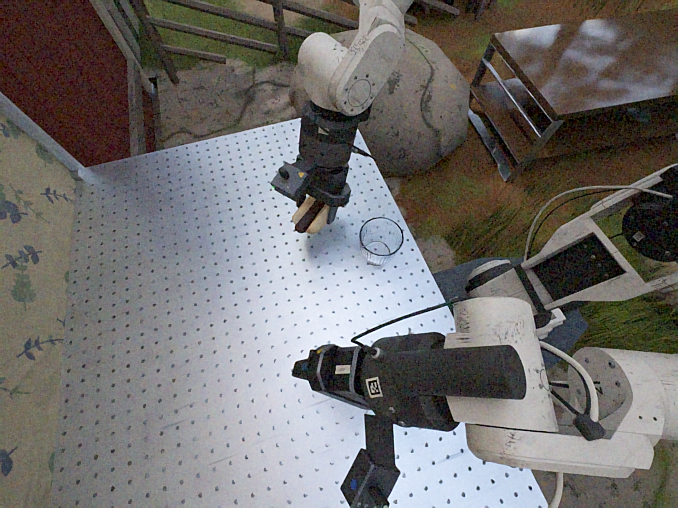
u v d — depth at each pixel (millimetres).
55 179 657
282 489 457
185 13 2393
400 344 299
